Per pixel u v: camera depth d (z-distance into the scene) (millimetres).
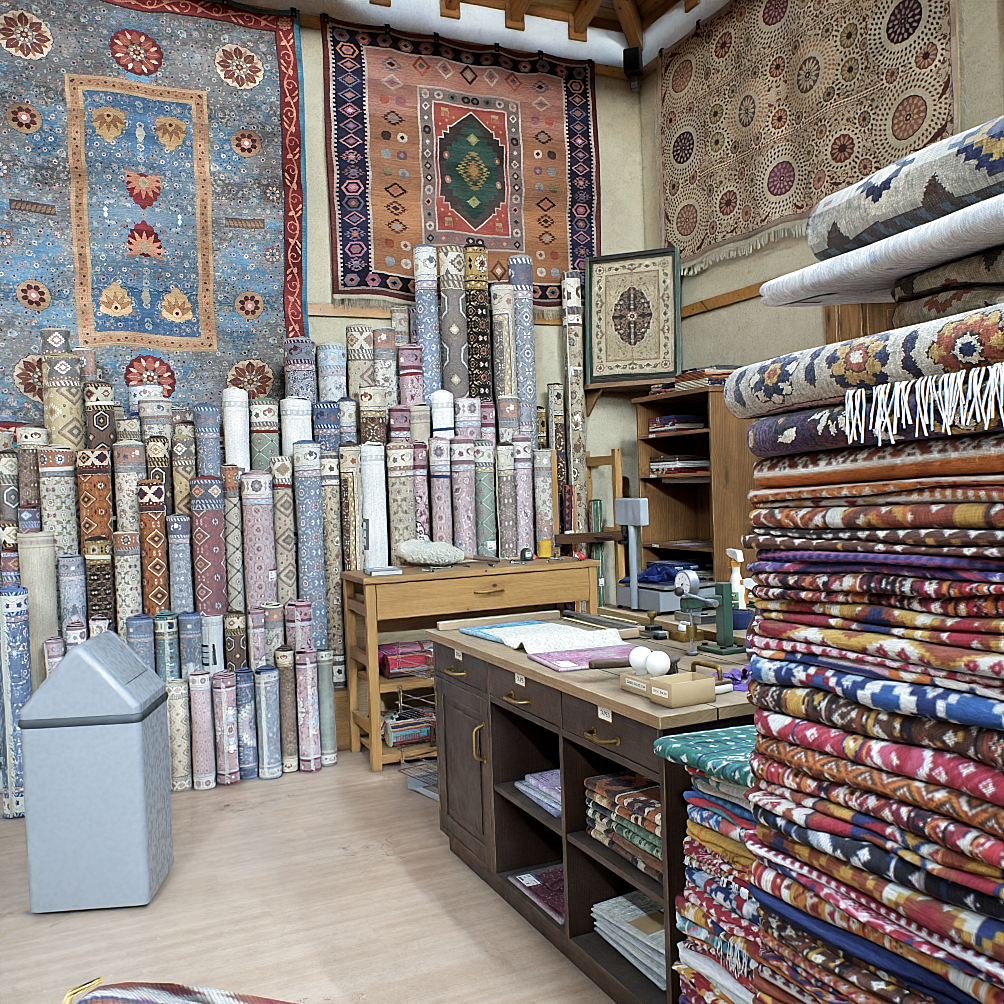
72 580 4291
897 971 1146
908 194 1102
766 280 5367
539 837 3010
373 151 5654
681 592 2632
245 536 4607
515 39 6091
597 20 6320
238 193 5325
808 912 1275
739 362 5644
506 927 2803
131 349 5117
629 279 6107
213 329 5303
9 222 4859
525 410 5442
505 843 2962
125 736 2989
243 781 4307
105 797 2988
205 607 4498
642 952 2333
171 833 3317
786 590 1283
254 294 5385
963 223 1008
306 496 4681
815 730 1233
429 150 5805
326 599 4817
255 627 4414
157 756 3177
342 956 2665
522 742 2982
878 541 1148
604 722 2297
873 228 1166
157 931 2859
